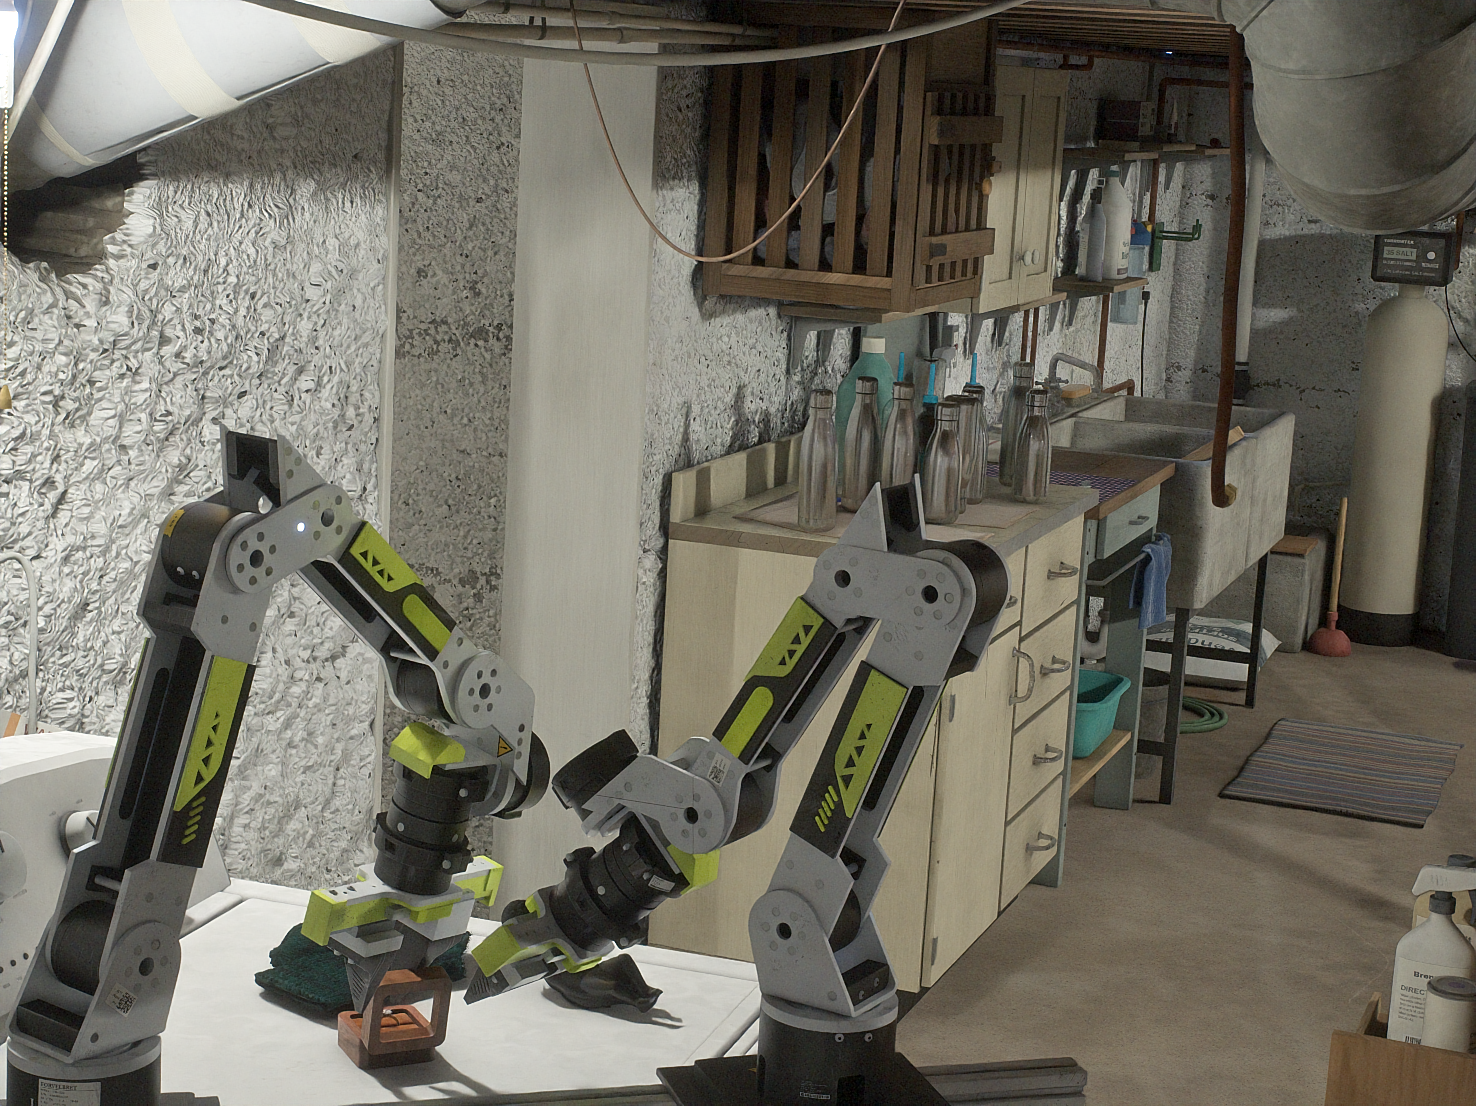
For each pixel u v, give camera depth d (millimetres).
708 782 1756
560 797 1853
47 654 3032
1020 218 5754
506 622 4737
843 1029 1721
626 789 1789
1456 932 3401
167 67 2772
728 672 4736
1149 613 5974
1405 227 2618
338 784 3712
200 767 1614
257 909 2235
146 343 3142
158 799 1657
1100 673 6269
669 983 2113
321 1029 1972
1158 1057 4724
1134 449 6854
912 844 4656
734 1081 1784
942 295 4791
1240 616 8242
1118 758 6306
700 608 4736
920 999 4951
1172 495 6248
